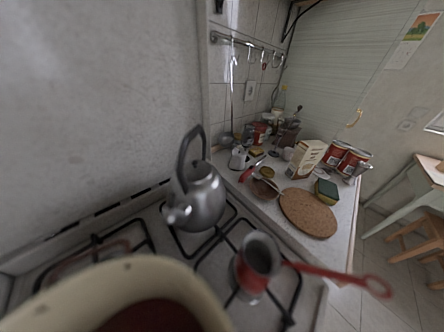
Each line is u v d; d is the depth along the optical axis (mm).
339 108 644
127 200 378
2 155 204
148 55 278
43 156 233
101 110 262
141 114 315
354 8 510
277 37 613
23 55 183
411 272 1108
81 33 209
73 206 295
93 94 245
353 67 564
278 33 605
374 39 501
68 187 275
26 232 258
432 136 1143
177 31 297
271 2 498
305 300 279
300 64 698
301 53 679
